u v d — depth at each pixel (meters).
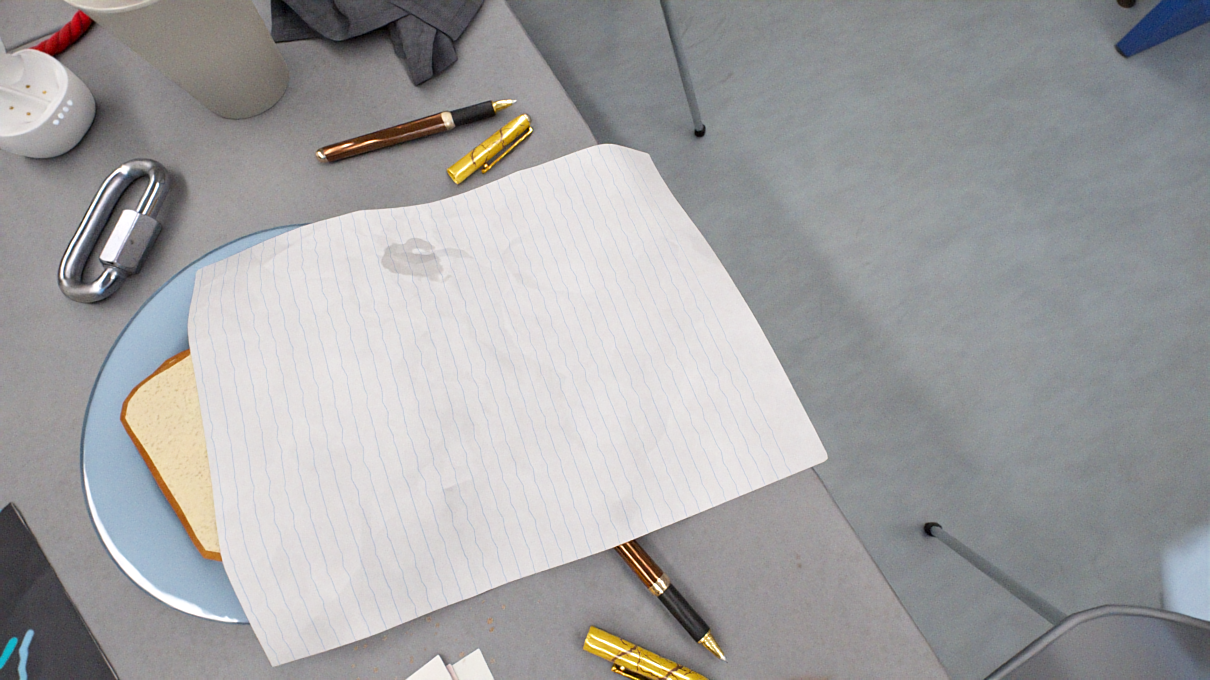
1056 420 1.005
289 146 0.351
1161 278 1.078
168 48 0.295
